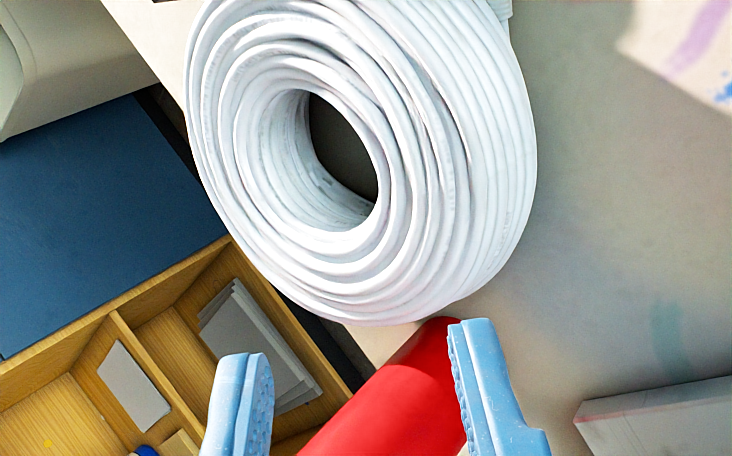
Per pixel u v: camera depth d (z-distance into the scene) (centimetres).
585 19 21.3
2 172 129.9
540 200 25.4
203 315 180.4
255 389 13.8
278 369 160.7
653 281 24.0
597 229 24.5
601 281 25.4
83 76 119.4
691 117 20.6
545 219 25.7
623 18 20.5
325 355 165.8
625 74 21.3
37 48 105.0
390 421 25.0
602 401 27.4
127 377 140.7
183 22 33.8
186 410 133.1
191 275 164.5
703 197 21.5
